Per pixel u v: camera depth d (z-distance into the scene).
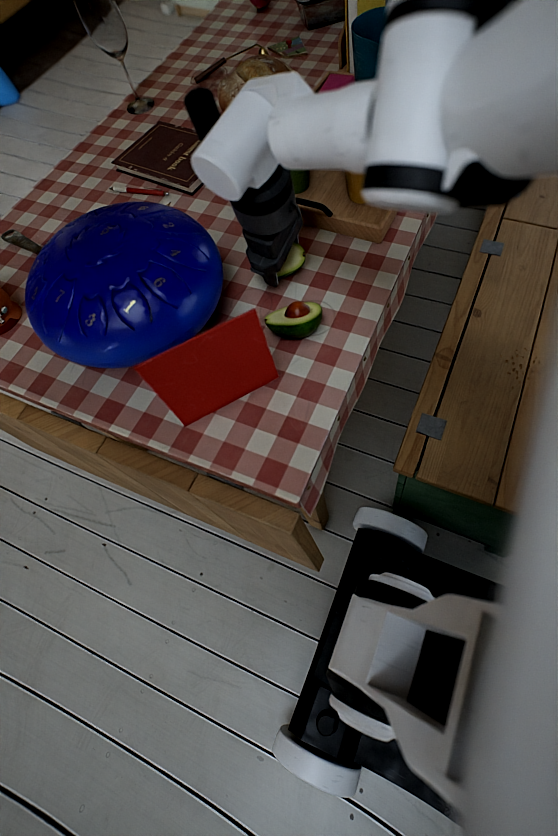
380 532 1.156
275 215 0.576
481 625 0.413
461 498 0.950
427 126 0.296
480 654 0.407
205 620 1.214
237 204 0.558
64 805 1.064
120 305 0.586
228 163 0.466
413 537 1.095
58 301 0.593
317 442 0.617
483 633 0.414
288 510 0.612
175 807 1.034
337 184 0.865
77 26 2.998
